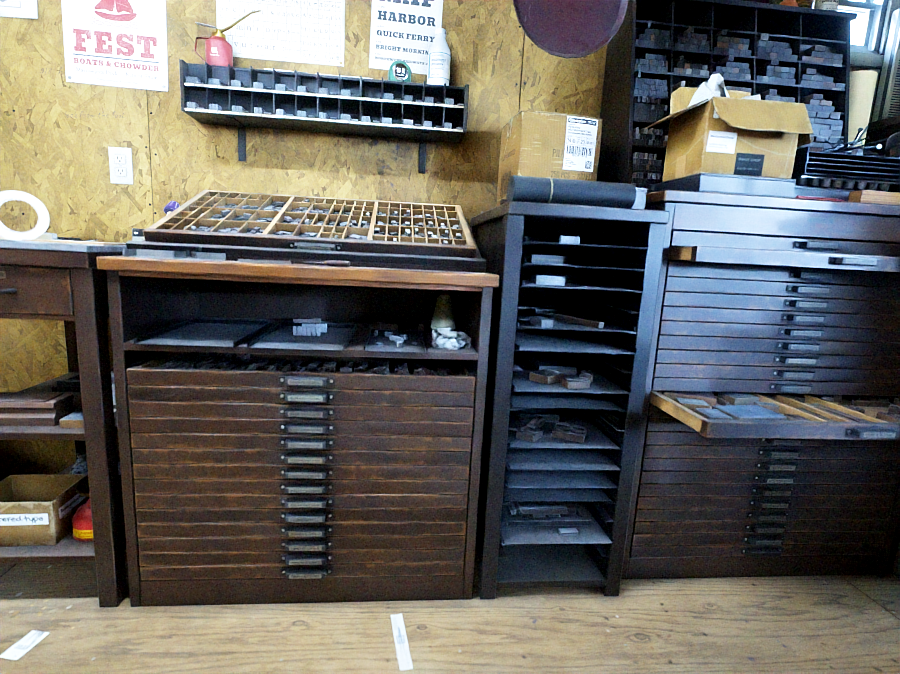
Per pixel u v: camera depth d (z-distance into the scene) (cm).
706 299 130.2
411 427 121.5
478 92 165.7
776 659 117.2
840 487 145.0
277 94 147.9
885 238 132.0
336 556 125.9
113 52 153.1
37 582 130.2
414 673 108.1
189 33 154.3
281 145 162.8
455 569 129.9
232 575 124.1
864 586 146.3
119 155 158.2
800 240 129.7
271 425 118.0
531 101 167.9
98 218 161.6
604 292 145.3
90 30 151.5
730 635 124.1
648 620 127.8
